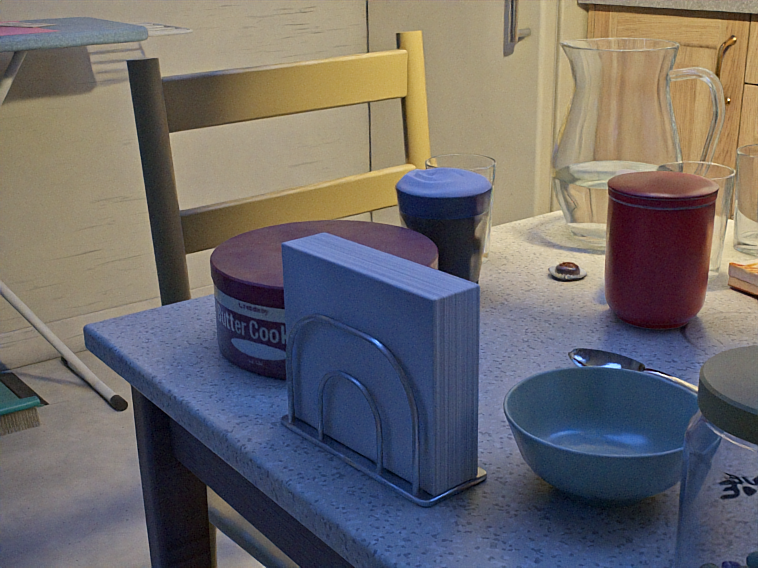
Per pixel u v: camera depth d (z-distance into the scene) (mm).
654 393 648
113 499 2036
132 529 1933
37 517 1980
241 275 776
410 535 578
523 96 2532
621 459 553
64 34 2106
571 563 551
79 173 2626
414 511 601
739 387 447
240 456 682
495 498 613
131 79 1085
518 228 1146
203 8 2711
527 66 2500
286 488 637
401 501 612
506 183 2647
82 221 2663
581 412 662
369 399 625
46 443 2262
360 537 579
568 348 824
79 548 1879
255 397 750
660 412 643
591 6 2477
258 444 682
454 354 589
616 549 562
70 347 2720
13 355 2634
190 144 2788
